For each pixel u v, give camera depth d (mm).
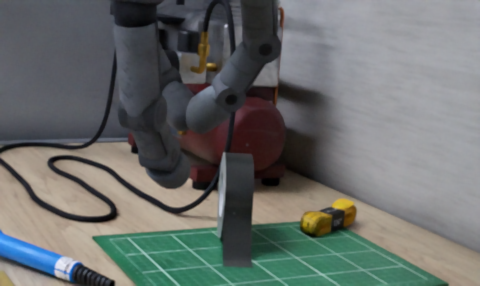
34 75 1305
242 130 1077
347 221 989
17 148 1269
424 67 1018
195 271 798
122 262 806
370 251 902
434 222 1009
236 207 854
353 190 1148
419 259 899
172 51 1058
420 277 833
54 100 1329
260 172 1119
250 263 831
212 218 987
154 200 1022
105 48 1353
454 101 975
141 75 448
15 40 1279
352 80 1143
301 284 787
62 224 918
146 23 437
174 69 551
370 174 1114
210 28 1110
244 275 798
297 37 1259
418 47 1026
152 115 458
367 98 1116
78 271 742
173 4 1297
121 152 1300
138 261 812
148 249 850
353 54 1140
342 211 974
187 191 1100
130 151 1312
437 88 999
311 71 1229
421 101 1024
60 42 1314
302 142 1254
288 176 1232
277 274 808
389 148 1079
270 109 1101
